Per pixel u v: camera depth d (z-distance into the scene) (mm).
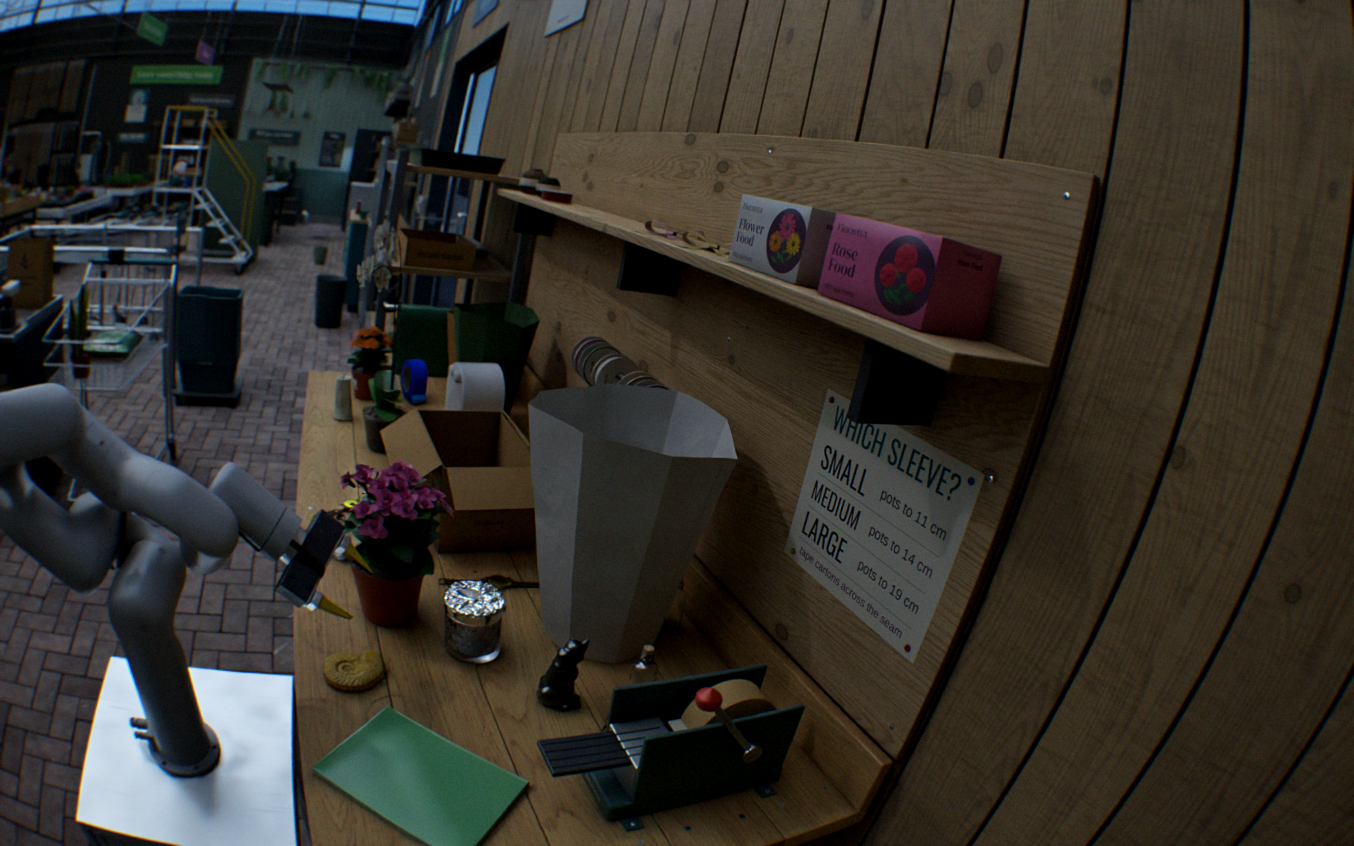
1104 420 645
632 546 990
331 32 11415
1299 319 454
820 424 1014
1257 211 487
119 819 508
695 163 1369
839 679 941
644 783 760
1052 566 687
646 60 1664
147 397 3383
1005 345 741
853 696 913
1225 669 489
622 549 994
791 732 856
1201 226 543
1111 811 563
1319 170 420
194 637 1829
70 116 8678
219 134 10883
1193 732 504
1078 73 658
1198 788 480
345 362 4946
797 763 933
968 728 757
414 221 5725
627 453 933
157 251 3184
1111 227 637
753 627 1100
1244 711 460
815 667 988
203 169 7047
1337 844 309
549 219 2121
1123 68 611
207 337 3417
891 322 707
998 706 724
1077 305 681
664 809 801
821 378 1017
